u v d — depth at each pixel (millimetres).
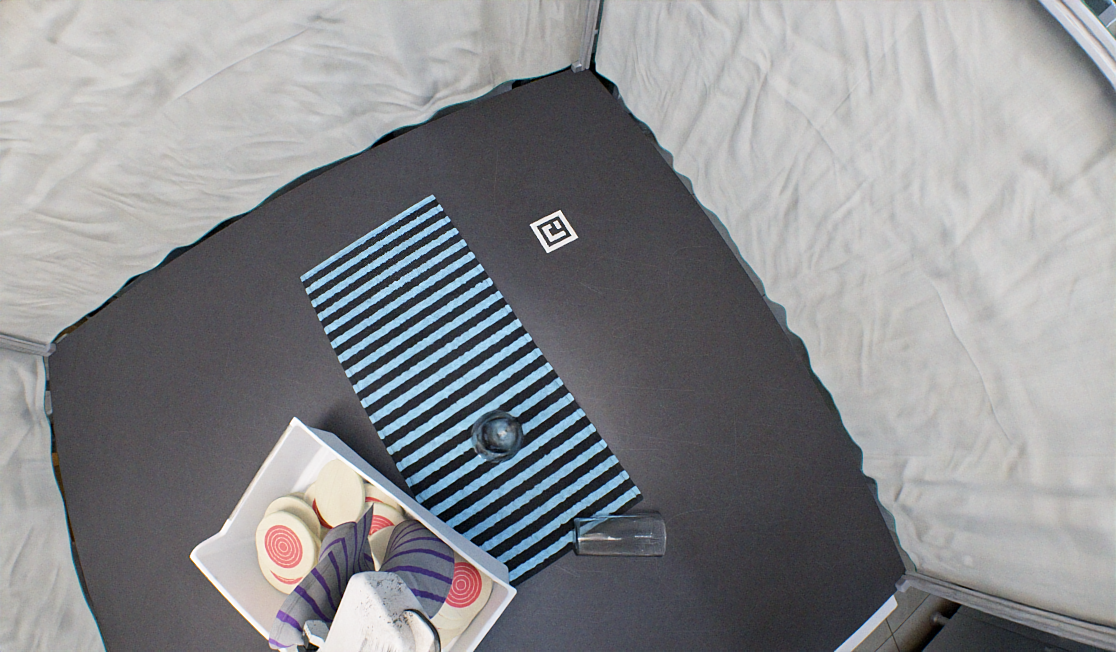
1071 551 229
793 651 481
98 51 325
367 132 732
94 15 291
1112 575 174
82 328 644
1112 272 168
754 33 428
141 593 490
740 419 606
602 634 506
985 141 244
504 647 500
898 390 464
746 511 560
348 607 213
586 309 662
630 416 610
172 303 663
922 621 1028
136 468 562
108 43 327
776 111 467
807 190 488
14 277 459
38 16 243
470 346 639
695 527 555
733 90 521
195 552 404
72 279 561
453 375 624
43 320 579
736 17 450
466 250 689
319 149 705
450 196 727
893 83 306
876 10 282
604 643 502
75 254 537
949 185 296
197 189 611
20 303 506
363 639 194
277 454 490
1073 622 206
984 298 303
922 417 427
